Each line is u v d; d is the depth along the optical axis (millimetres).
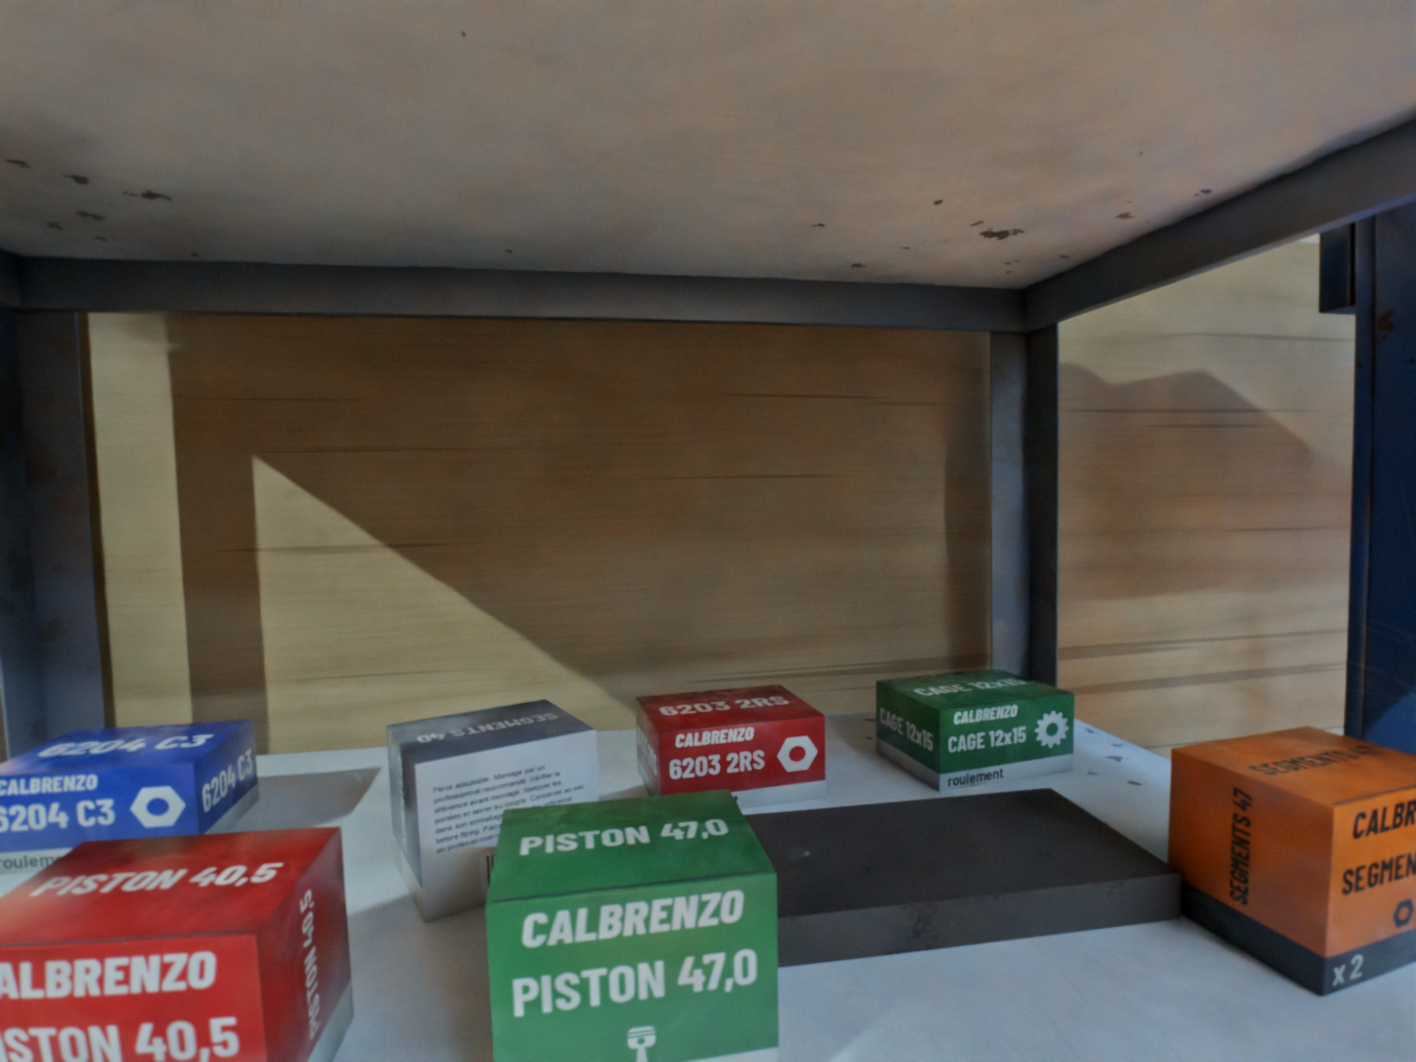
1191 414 662
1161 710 673
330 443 531
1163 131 308
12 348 445
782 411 592
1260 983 242
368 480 537
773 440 592
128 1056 171
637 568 577
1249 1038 218
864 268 501
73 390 456
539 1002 189
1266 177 356
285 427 525
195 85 260
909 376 610
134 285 449
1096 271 483
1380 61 253
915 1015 233
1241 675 687
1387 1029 216
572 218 400
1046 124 302
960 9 227
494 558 556
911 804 349
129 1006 171
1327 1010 228
